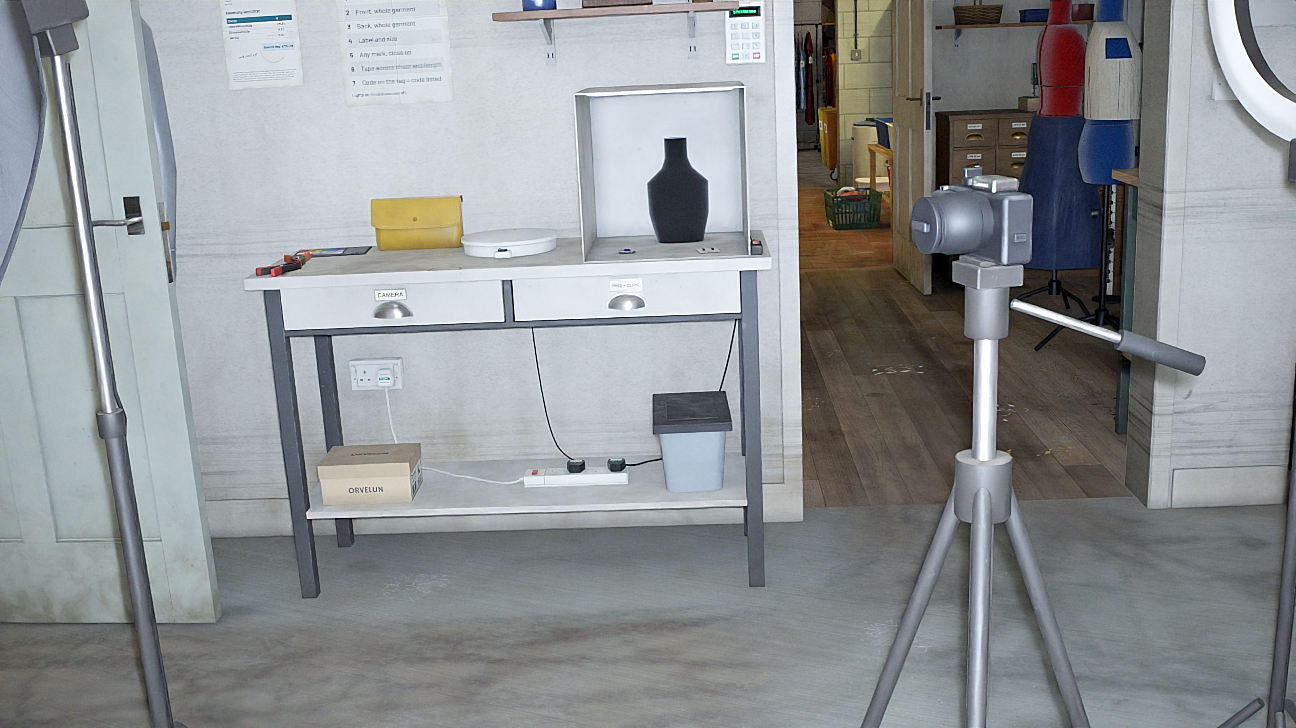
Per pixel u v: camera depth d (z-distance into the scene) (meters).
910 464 4.130
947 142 6.959
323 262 3.255
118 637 3.127
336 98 3.441
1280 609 1.834
